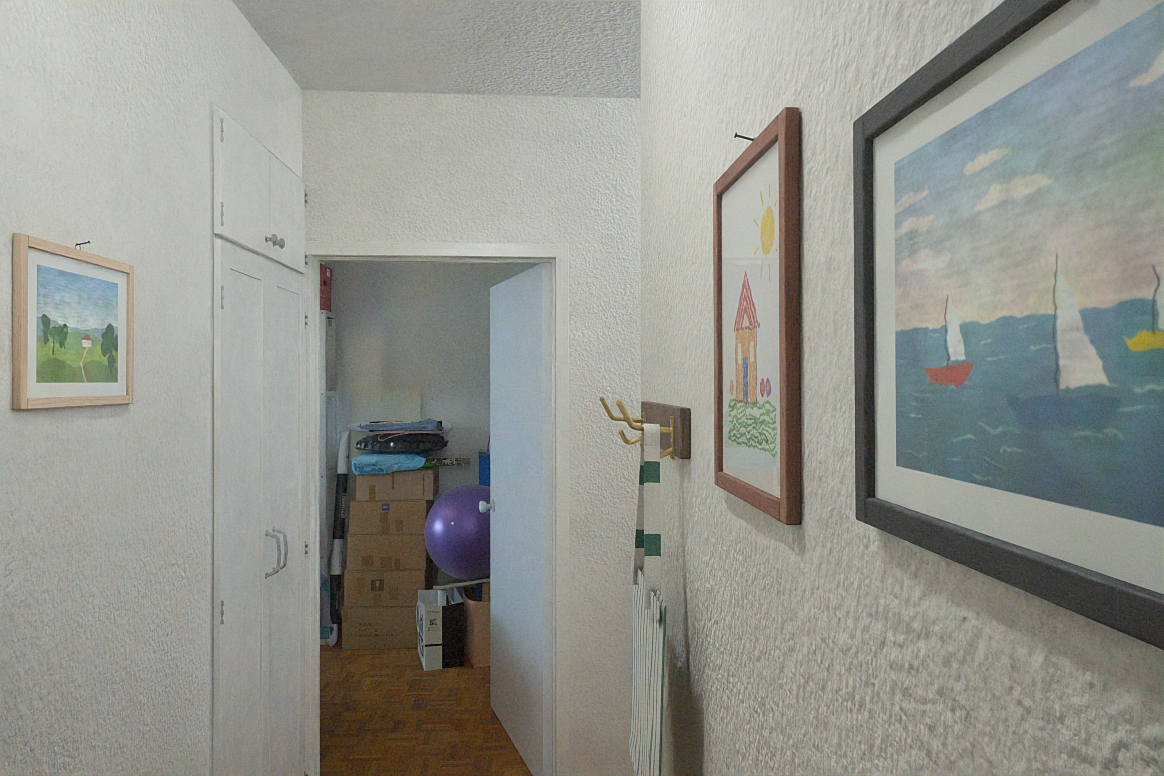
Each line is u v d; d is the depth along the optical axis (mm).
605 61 2619
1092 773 334
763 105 801
